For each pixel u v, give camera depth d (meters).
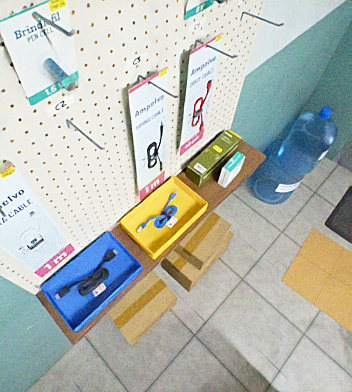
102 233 0.825
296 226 1.753
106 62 0.454
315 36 1.179
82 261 0.801
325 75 1.690
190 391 1.313
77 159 0.548
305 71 1.395
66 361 1.366
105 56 0.445
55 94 0.422
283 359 1.385
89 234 0.771
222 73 0.755
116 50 0.454
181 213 0.884
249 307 1.508
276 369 1.363
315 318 1.483
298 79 1.392
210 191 0.929
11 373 1.039
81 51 0.409
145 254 0.818
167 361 1.374
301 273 1.600
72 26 0.376
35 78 0.372
